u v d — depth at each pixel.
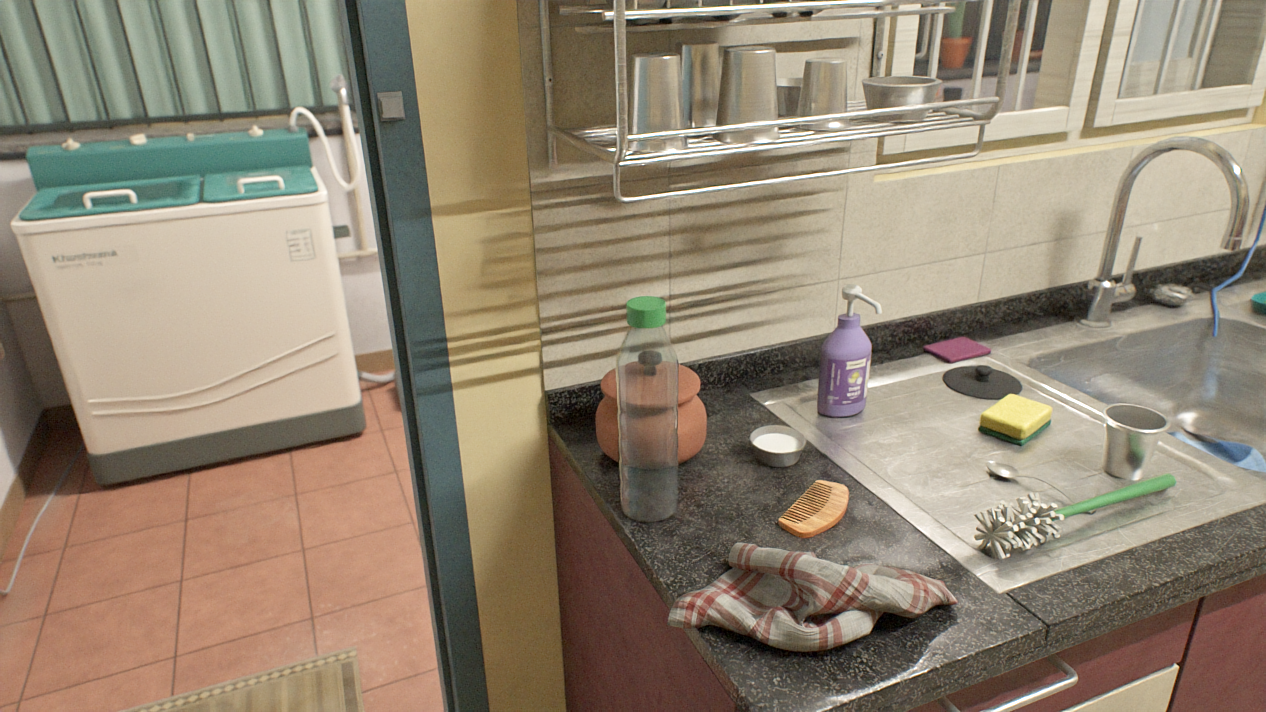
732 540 0.996
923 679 0.813
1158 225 1.640
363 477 2.742
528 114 1.088
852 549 0.977
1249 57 1.613
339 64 3.174
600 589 1.164
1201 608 1.049
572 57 1.083
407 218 1.080
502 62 1.058
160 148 2.758
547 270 1.177
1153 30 1.624
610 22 1.086
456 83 1.045
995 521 0.973
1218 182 1.660
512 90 1.075
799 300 1.369
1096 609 0.886
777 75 1.206
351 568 2.328
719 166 1.223
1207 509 1.034
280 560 2.368
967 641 0.845
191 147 2.790
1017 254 1.523
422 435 1.200
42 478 2.786
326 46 3.127
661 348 1.299
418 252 1.101
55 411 3.045
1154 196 1.605
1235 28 1.639
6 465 2.593
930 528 1.007
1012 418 1.197
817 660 0.824
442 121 1.055
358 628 2.117
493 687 1.423
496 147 1.093
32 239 2.379
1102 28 1.425
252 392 2.763
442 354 1.166
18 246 2.828
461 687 1.393
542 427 1.274
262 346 2.721
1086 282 1.607
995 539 0.956
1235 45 1.577
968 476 1.121
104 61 2.888
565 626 1.395
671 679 0.961
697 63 1.051
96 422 2.615
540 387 1.248
